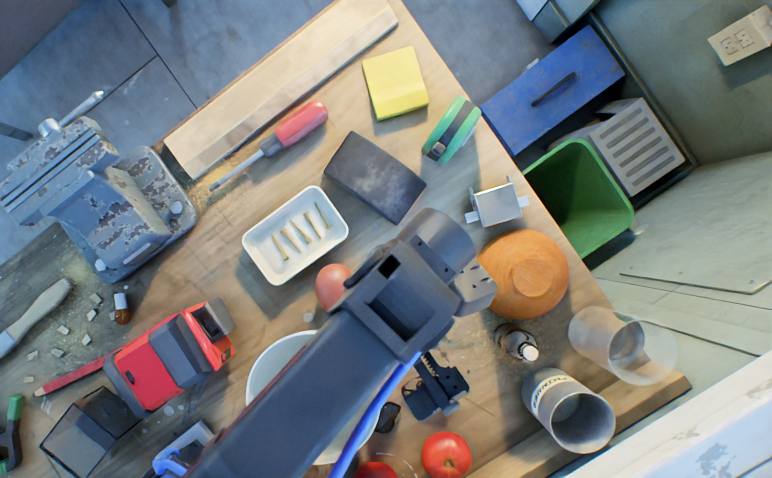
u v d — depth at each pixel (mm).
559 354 663
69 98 1599
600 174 1112
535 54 1478
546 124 1376
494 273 623
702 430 451
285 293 685
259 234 676
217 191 680
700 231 954
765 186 948
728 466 444
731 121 1162
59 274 708
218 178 677
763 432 439
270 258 678
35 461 736
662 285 869
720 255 819
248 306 690
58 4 1226
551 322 660
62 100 1601
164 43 1560
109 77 1583
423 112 649
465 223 658
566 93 1363
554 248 620
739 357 584
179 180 682
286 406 300
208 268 690
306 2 1516
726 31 981
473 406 678
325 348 312
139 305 702
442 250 402
